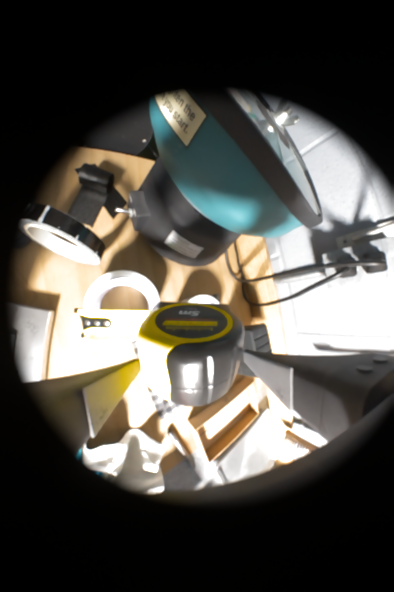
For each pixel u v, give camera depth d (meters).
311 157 0.198
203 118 0.056
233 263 0.372
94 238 0.124
